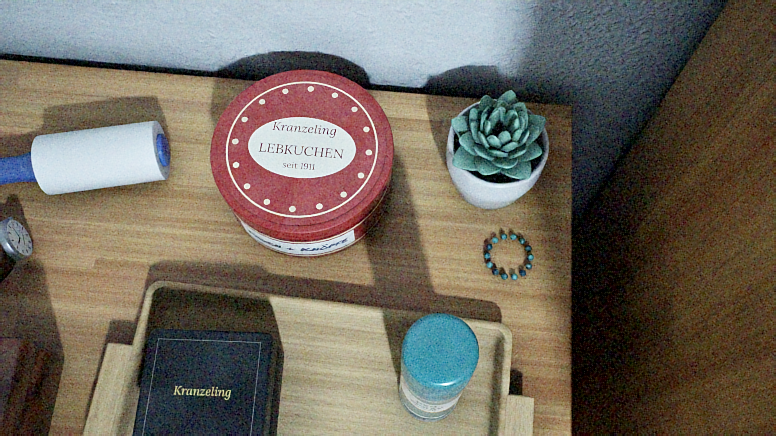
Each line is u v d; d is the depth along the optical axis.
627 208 0.739
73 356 0.605
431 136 0.677
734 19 0.518
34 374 0.555
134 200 0.656
